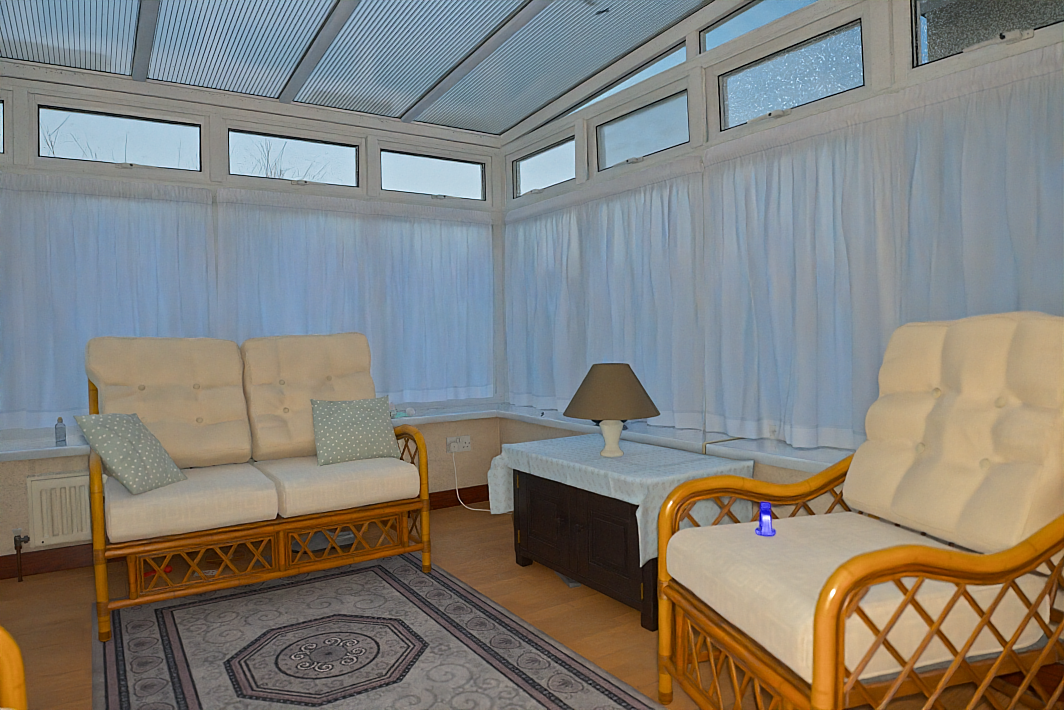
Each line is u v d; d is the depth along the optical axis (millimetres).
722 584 1350
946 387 1528
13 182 2788
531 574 2597
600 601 2318
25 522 2601
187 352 2612
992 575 1138
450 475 3658
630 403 2369
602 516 2259
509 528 3228
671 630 1650
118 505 2034
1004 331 1395
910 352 1623
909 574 1094
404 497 2558
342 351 2944
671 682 1653
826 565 1317
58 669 1841
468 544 2988
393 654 1933
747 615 1259
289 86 3272
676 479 2068
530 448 2688
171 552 2123
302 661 1892
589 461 2390
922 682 1114
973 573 1131
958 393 1470
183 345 2616
